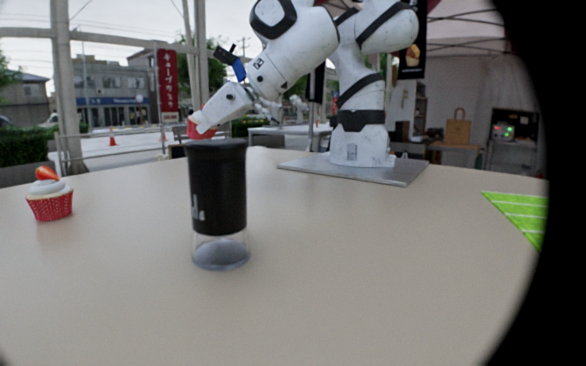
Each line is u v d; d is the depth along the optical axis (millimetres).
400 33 541
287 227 341
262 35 484
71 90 4480
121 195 494
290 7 453
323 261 260
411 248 276
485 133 3521
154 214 395
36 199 352
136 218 381
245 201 254
